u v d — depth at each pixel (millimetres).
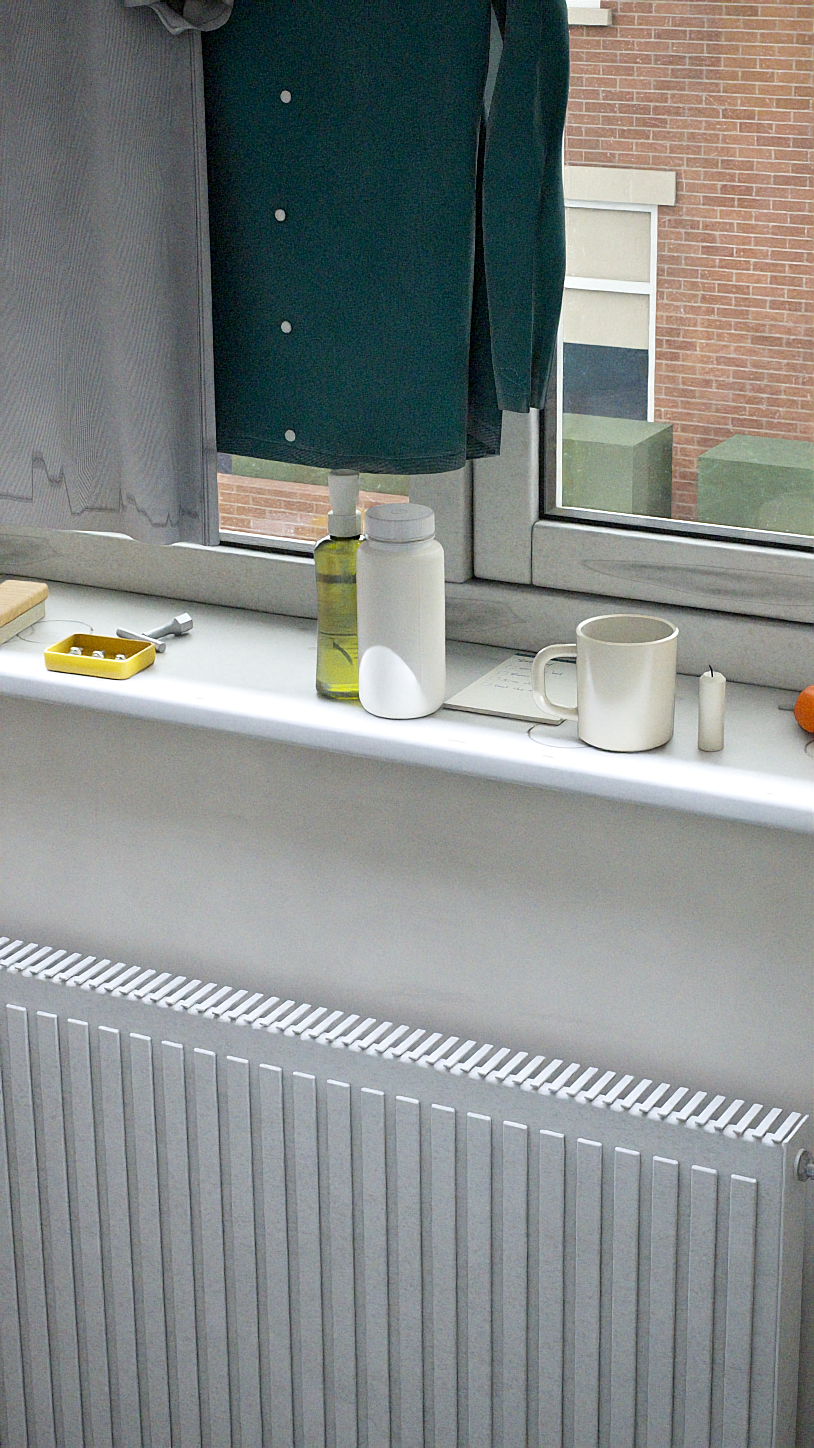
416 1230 2270
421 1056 2229
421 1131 2241
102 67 2178
